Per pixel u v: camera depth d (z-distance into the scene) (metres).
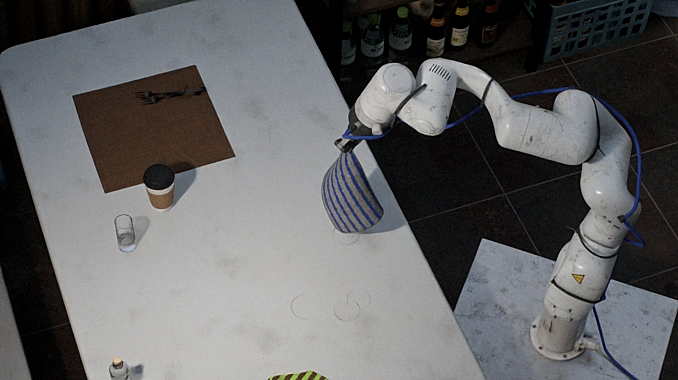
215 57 3.110
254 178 2.894
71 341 3.487
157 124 2.980
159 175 2.760
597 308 2.913
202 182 2.884
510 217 3.770
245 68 3.091
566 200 3.812
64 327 3.513
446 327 2.674
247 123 2.989
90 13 3.920
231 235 2.800
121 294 2.704
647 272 3.665
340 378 2.597
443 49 3.916
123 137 2.955
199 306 2.691
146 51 3.118
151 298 2.700
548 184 3.846
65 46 3.122
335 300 2.708
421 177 3.850
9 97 3.021
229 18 3.190
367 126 2.423
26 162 2.907
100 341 2.635
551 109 4.023
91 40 3.136
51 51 3.111
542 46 4.083
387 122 2.409
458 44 3.935
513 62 4.138
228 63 3.100
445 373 2.610
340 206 2.689
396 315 2.689
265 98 3.036
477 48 3.977
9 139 3.901
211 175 2.897
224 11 3.204
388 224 2.828
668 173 3.882
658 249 3.714
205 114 3.001
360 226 2.714
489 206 3.792
